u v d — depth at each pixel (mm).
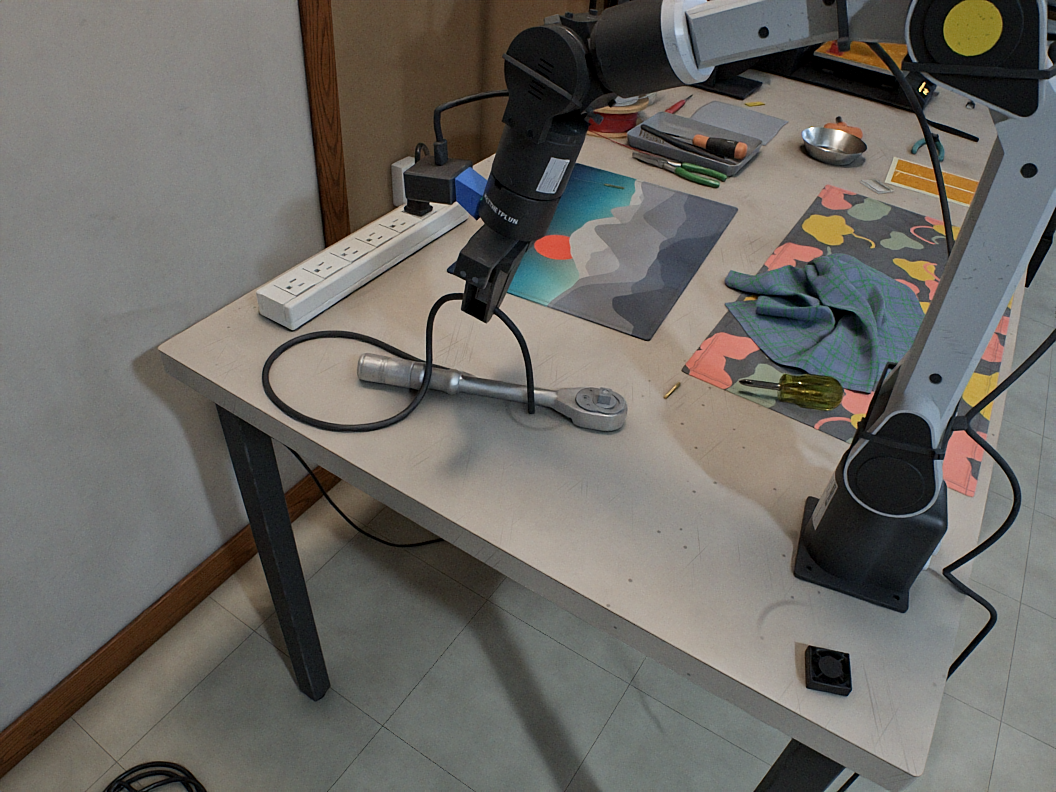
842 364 778
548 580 575
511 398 703
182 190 999
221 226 1083
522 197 545
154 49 878
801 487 654
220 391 719
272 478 894
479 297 637
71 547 1074
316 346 766
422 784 1154
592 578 571
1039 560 1550
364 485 657
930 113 1446
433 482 636
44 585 1056
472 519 608
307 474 1523
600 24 457
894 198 1121
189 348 753
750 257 953
